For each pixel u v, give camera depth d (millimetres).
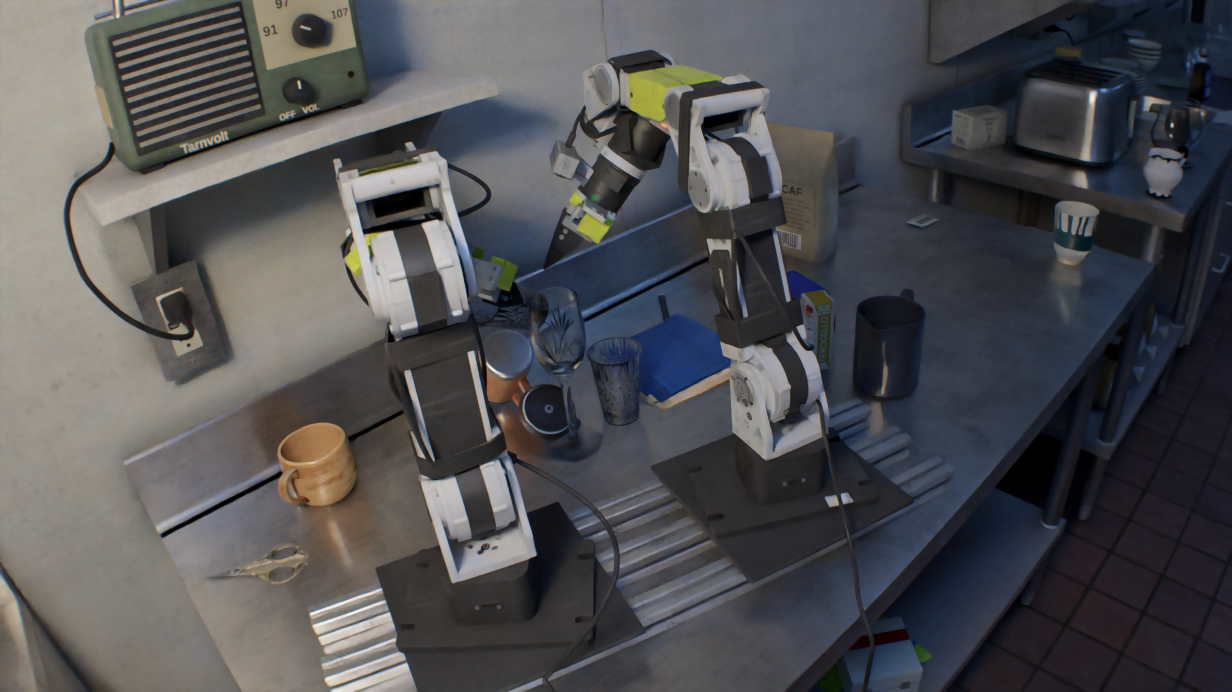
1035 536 1587
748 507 810
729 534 785
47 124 710
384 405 1094
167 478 898
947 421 973
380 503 930
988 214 2431
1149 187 1543
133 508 905
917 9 1778
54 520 831
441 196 596
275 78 739
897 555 789
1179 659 1511
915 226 1508
